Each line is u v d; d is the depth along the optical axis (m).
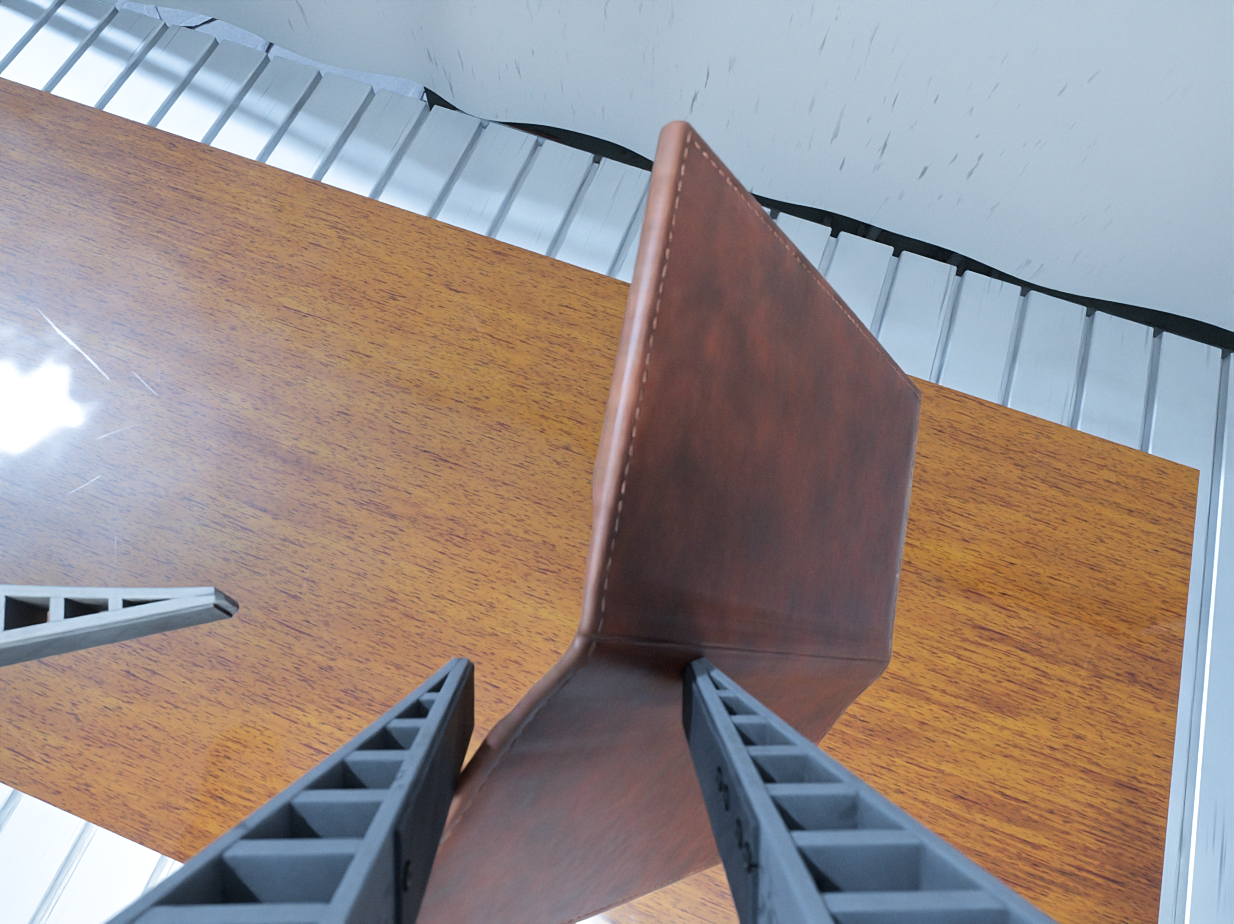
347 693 0.553
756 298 0.183
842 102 0.603
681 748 0.203
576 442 0.627
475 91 0.720
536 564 0.590
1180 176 0.552
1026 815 0.534
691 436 0.162
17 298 0.665
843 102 0.603
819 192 0.699
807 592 0.218
